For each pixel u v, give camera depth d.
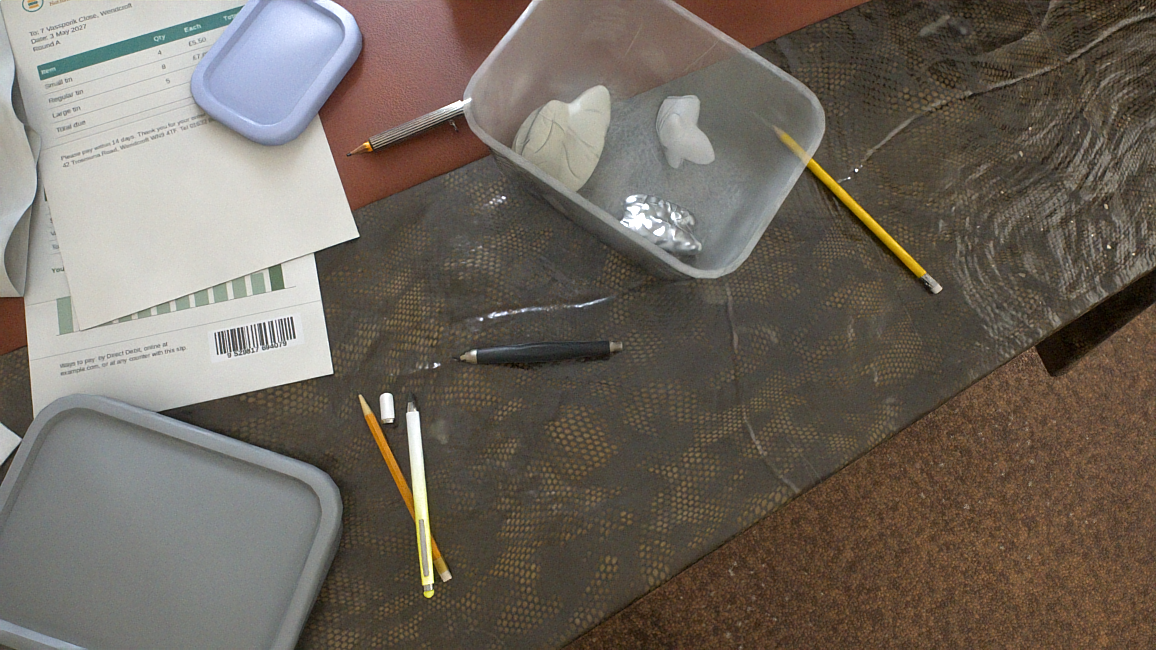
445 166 0.478
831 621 1.137
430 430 0.442
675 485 0.443
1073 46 0.530
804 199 0.490
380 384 0.446
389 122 0.482
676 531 0.435
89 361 0.435
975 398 1.229
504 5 0.506
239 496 0.405
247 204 0.461
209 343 0.442
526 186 0.479
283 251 0.456
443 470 0.437
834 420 0.456
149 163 0.463
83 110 0.467
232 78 0.469
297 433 0.436
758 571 1.146
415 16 0.499
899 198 0.495
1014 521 1.189
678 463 0.446
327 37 0.479
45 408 0.405
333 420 0.439
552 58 0.499
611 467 0.444
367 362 0.448
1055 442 1.222
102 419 0.410
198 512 0.402
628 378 0.456
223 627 0.391
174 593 0.393
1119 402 1.244
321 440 0.436
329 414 0.440
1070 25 0.534
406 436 0.440
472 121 0.486
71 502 0.399
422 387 0.447
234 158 0.467
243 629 0.392
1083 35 0.532
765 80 0.507
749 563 1.148
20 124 0.446
